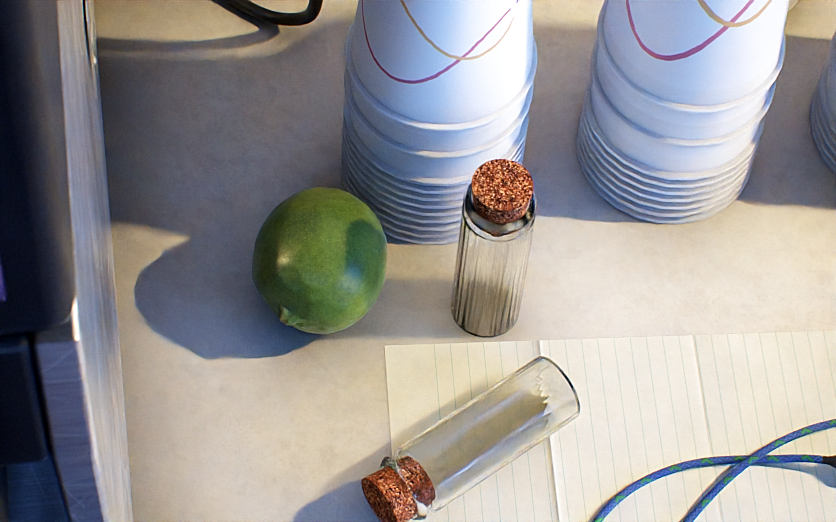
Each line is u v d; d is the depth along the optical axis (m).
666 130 1.068
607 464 1.051
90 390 0.578
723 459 1.052
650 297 1.102
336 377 1.069
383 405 1.062
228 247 1.105
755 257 1.118
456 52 0.996
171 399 1.058
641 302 1.100
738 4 0.997
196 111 1.148
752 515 1.041
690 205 1.114
